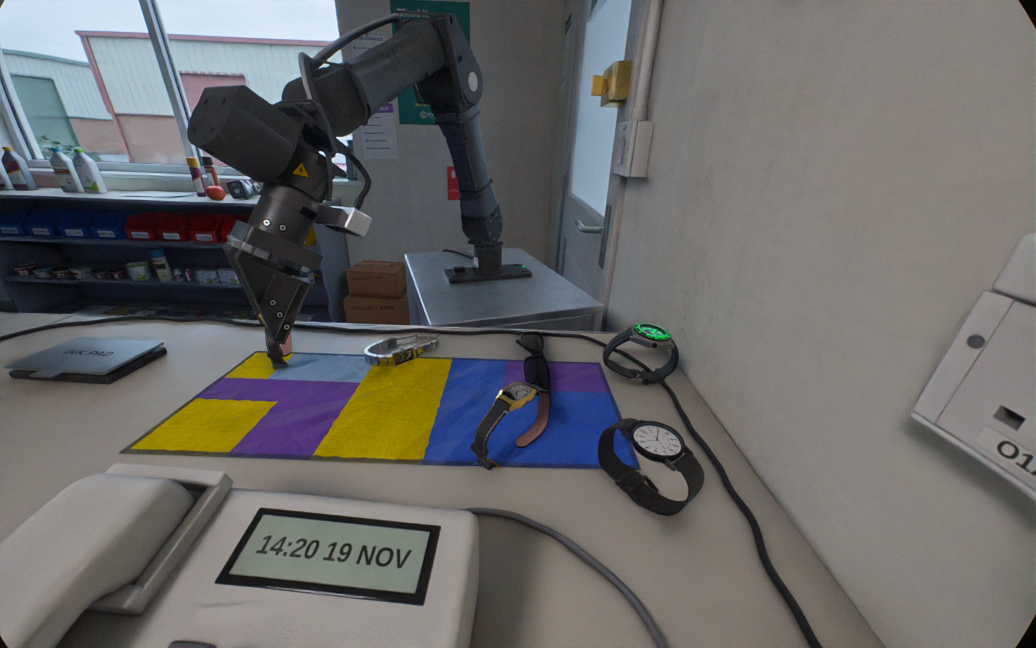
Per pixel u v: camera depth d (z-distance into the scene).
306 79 0.379
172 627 0.155
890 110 0.220
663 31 0.571
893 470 0.211
